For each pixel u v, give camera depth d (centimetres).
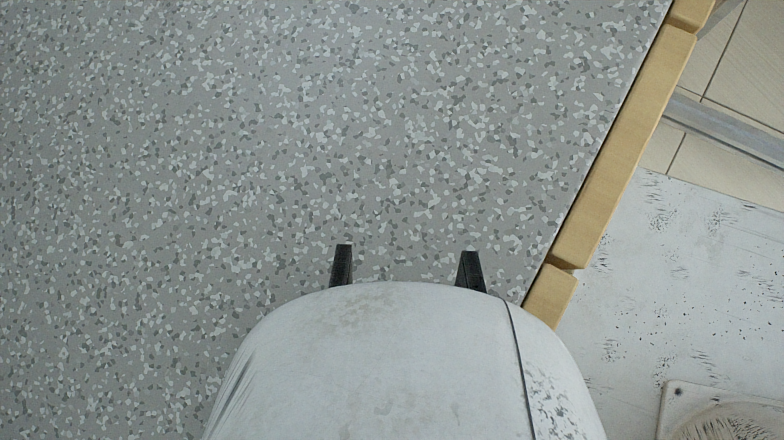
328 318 7.1
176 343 17.7
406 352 6.4
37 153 19.7
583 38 17.5
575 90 17.3
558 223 16.7
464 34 18.1
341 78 18.5
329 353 6.5
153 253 18.4
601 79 17.2
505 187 17.1
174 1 19.9
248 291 17.7
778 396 26.9
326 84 18.5
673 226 29.0
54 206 19.2
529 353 6.9
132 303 18.2
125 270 18.4
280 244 17.8
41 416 18.0
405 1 18.6
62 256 18.8
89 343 18.2
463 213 17.1
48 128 19.8
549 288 16.6
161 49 19.6
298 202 17.9
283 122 18.5
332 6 19.0
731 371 27.4
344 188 17.8
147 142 19.1
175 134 19.0
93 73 19.9
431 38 18.3
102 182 19.1
